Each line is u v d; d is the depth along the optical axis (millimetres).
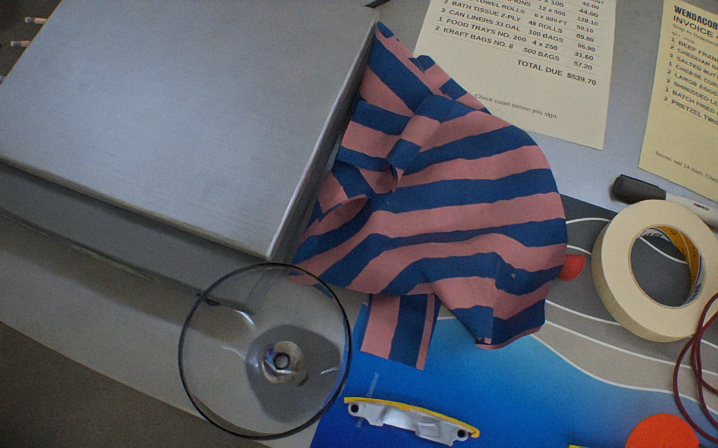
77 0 510
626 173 516
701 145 527
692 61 569
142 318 469
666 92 552
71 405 1262
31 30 1718
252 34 486
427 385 444
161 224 436
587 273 478
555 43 575
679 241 477
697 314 437
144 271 430
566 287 474
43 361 1302
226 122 451
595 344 455
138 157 439
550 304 468
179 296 476
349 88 499
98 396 1271
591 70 561
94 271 485
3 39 1710
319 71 469
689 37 583
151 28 491
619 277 451
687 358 447
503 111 542
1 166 460
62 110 459
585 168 519
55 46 488
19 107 462
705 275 450
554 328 460
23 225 469
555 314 465
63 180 434
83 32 493
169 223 423
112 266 487
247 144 443
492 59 567
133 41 486
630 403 435
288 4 499
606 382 442
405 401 439
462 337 458
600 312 465
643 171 517
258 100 459
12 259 490
